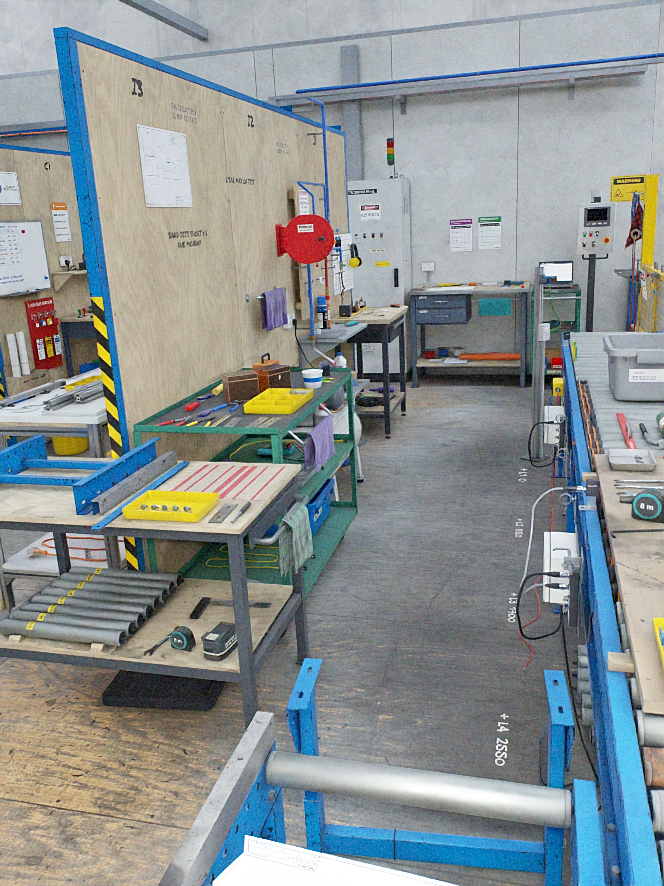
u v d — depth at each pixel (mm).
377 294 7344
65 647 2448
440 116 7164
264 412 2967
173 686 2699
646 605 1367
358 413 5710
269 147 4286
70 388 3395
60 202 6140
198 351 3460
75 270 6287
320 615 3189
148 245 3002
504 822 2061
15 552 3992
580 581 1741
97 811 2178
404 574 3514
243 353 3982
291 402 3032
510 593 3288
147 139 2969
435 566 3577
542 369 4852
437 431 5799
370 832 1613
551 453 5135
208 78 7604
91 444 2939
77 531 2299
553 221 7172
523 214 7221
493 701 2570
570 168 7010
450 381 7503
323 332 4993
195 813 2150
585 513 1893
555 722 1376
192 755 2386
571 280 7161
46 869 1990
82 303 6463
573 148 6958
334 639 3001
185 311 3325
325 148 4942
